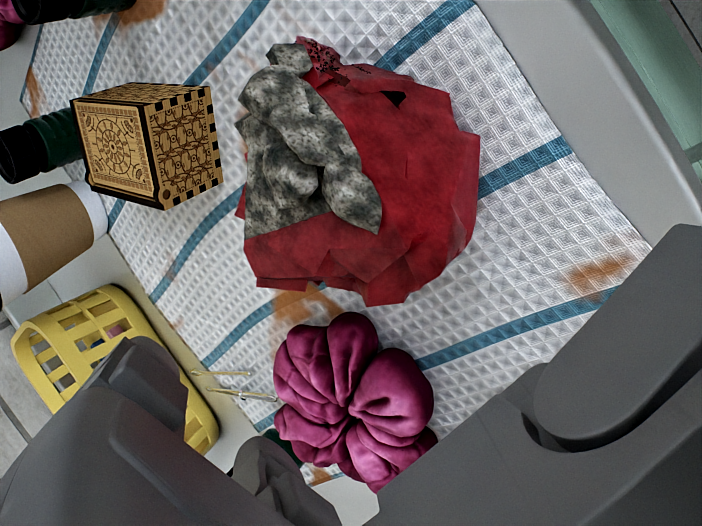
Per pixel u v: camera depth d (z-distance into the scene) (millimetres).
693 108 440
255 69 234
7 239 291
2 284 290
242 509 87
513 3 167
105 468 66
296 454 326
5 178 304
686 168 172
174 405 123
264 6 216
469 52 181
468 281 228
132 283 388
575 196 185
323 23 205
